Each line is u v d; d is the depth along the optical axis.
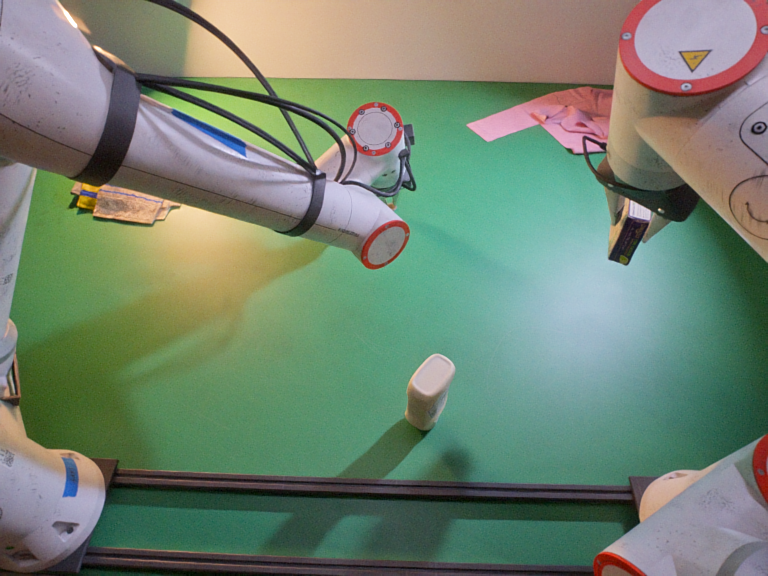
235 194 0.416
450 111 1.249
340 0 1.191
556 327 0.816
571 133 1.180
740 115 0.251
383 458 0.673
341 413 0.716
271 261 0.911
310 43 1.280
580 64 1.301
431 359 0.611
